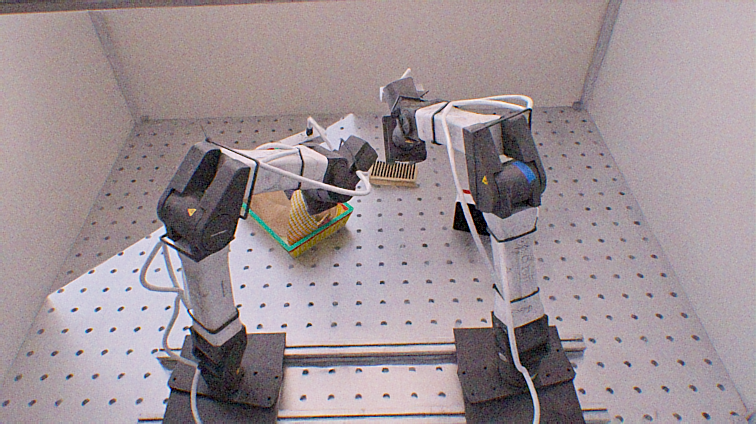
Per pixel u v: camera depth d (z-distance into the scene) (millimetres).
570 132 1466
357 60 1434
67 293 1117
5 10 342
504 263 727
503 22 1358
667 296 1061
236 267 1153
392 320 1043
